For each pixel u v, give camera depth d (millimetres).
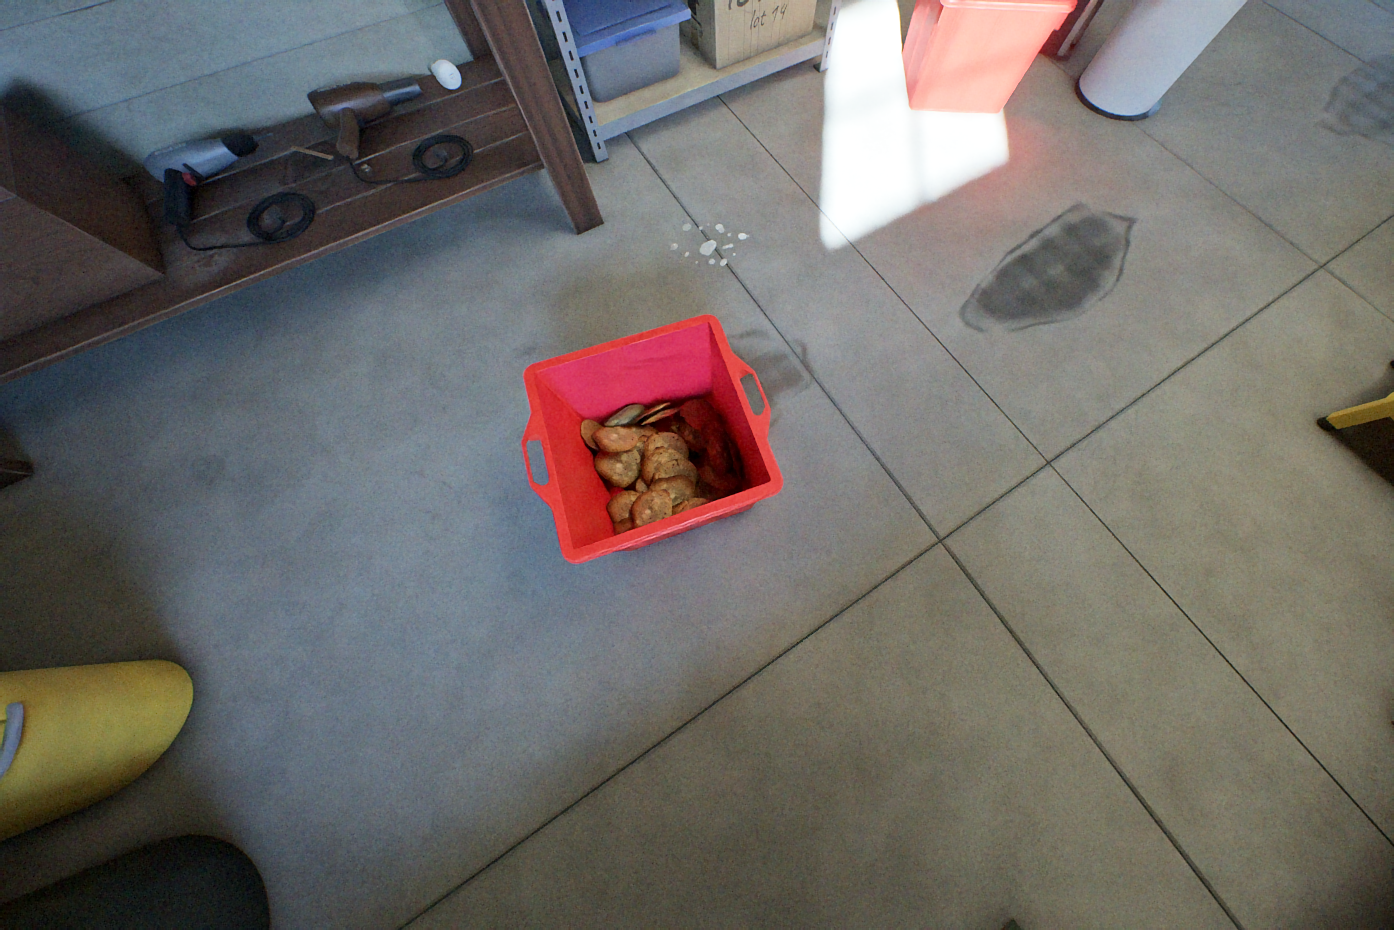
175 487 947
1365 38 1584
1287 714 843
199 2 905
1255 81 1489
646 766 794
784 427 1024
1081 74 1457
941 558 930
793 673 850
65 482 946
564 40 1006
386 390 1035
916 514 961
